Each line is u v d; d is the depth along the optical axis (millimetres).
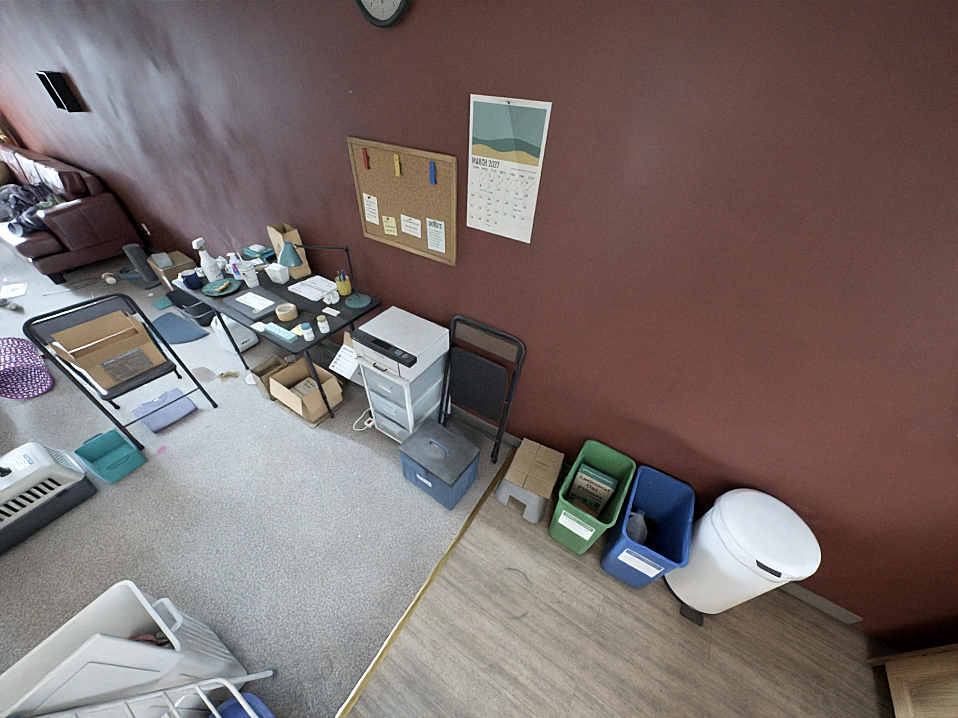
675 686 1378
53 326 1755
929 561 1216
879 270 877
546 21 954
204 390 2265
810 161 836
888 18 675
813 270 946
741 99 840
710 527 1364
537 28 973
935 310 863
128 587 1111
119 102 2469
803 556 1183
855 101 751
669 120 932
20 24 2614
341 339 2674
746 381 1208
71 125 3179
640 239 1136
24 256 3146
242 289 2082
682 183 993
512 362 1732
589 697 1344
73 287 3370
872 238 852
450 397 2299
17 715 620
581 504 1697
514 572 1660
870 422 1075
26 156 3594
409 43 1181
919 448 1044
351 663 1391
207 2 1547
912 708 1225
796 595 1621
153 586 1560
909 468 1088
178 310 2941
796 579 1191
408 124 1352
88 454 1966
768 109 825
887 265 864
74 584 1554
